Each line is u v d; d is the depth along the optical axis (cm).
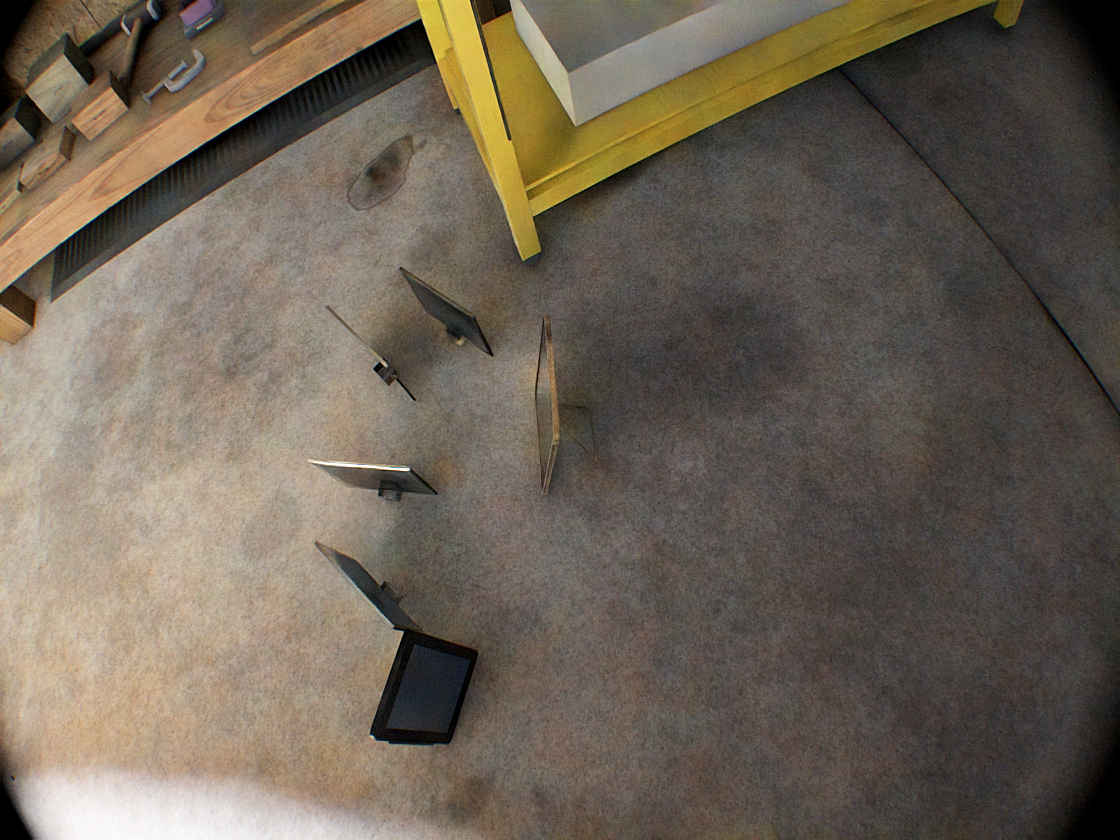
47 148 114.5
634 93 96.9
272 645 89.8
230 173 133.5
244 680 88.5
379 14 116.4
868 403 86.7
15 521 109.6
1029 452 79.2
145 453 108.6
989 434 81.4
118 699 90.9
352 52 120.2
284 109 138.4
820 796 69.5
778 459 86.2
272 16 115.3
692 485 87.2
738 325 95.4
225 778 83.2
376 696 84.2
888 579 77.3
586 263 105.3
